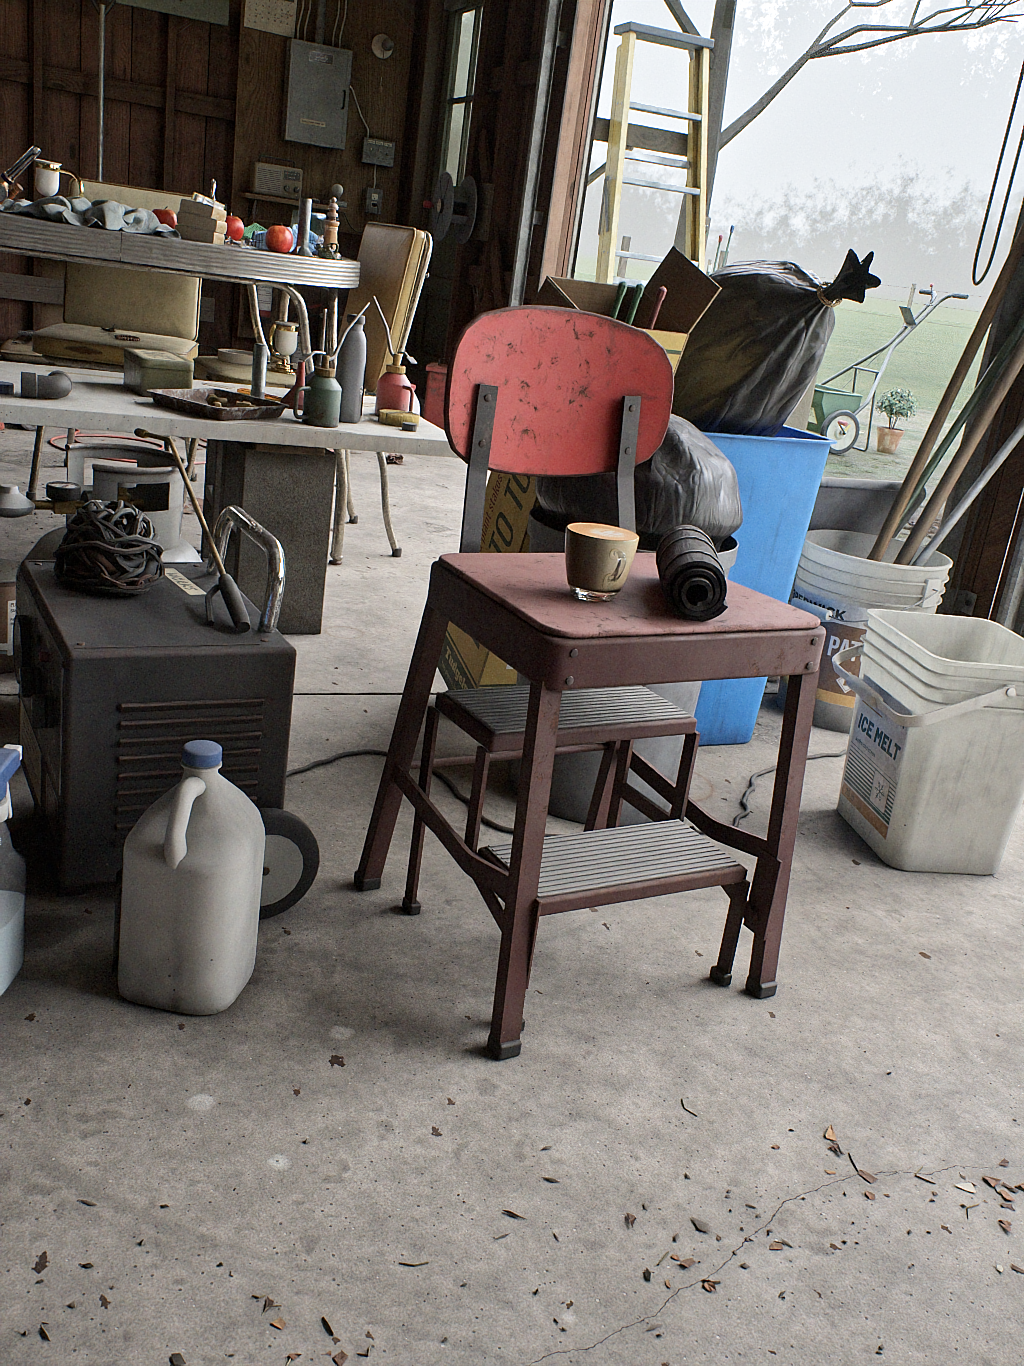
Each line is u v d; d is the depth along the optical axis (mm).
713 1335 1093
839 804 2209
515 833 1366
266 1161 1216
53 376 2466
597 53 4978
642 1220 1210
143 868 1364
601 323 1623
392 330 3318
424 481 4683
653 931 1734
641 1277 1143
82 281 3802
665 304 2078
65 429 4677
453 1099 1339
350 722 2311
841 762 2461
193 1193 1166
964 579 2932
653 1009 1552
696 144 5517
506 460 1612
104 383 2784
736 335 2120
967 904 1947
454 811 2011
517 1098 1355
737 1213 1237
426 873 1803
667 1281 1141
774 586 2361
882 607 2524
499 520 2236
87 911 1591
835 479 2641
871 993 1659
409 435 2683
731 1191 1265
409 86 6750
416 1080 1361
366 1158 1238
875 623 2097
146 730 1504
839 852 2063
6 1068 1294
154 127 6471
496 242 5729
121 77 6346
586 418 1655
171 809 1348
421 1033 1441
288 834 1592
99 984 1449
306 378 2979
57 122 6317
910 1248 1226
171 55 6311
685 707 2017
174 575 1782
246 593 2676
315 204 6554
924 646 2176
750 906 1596
